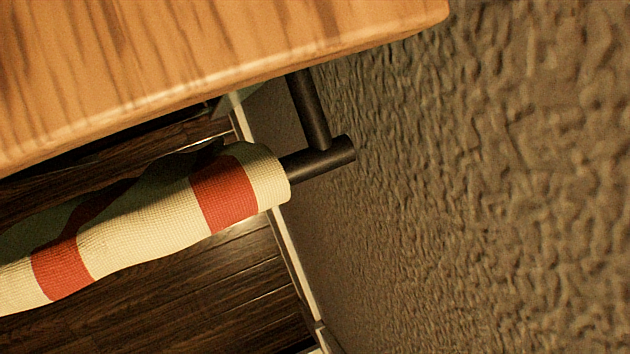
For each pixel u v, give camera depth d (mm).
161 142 854
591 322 124
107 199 283
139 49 81
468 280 197
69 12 75
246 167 184
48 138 78
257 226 947
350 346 649
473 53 133
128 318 872
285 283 986
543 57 106
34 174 463
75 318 831
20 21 72
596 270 115
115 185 421
